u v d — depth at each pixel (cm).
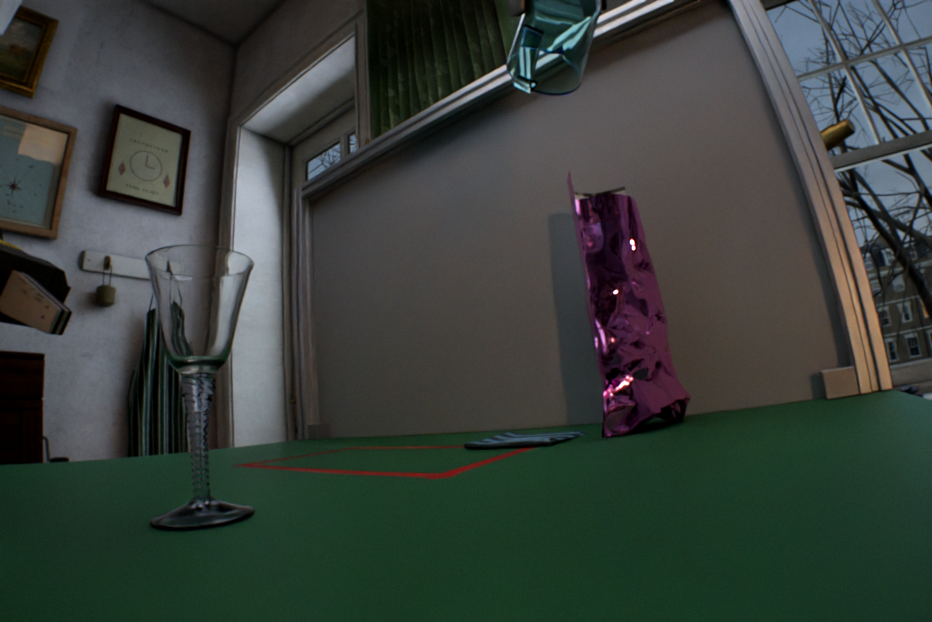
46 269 30.7
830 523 13.3
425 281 93.5
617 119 72.6
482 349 83.0
